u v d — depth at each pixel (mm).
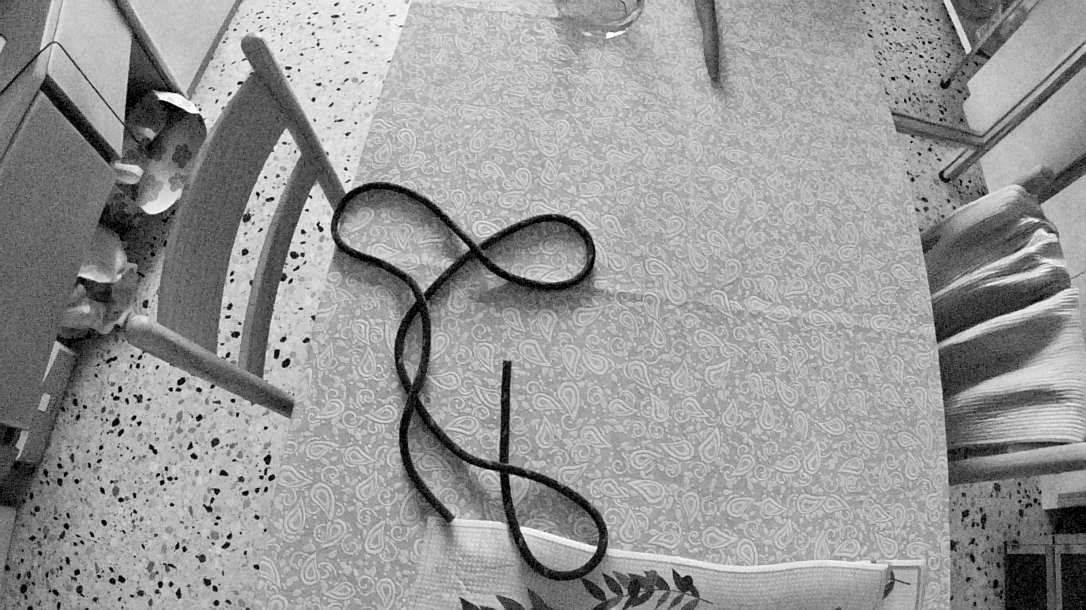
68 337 1320
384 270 584
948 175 1510
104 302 1357
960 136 1346
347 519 489
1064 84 1065
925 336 549
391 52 1716
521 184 623
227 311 1385
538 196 617
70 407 1280
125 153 1428
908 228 603
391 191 619
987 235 639
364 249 592
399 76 683
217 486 1217
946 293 666
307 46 1735
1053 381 499
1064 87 1160
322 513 491
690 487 498
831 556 467
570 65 692
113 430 1261
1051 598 878
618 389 536
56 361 1239
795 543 474
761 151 644
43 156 889
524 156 638
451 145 644
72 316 1269
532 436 519
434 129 653
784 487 495
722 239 597
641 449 513
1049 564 910
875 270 583
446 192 619
